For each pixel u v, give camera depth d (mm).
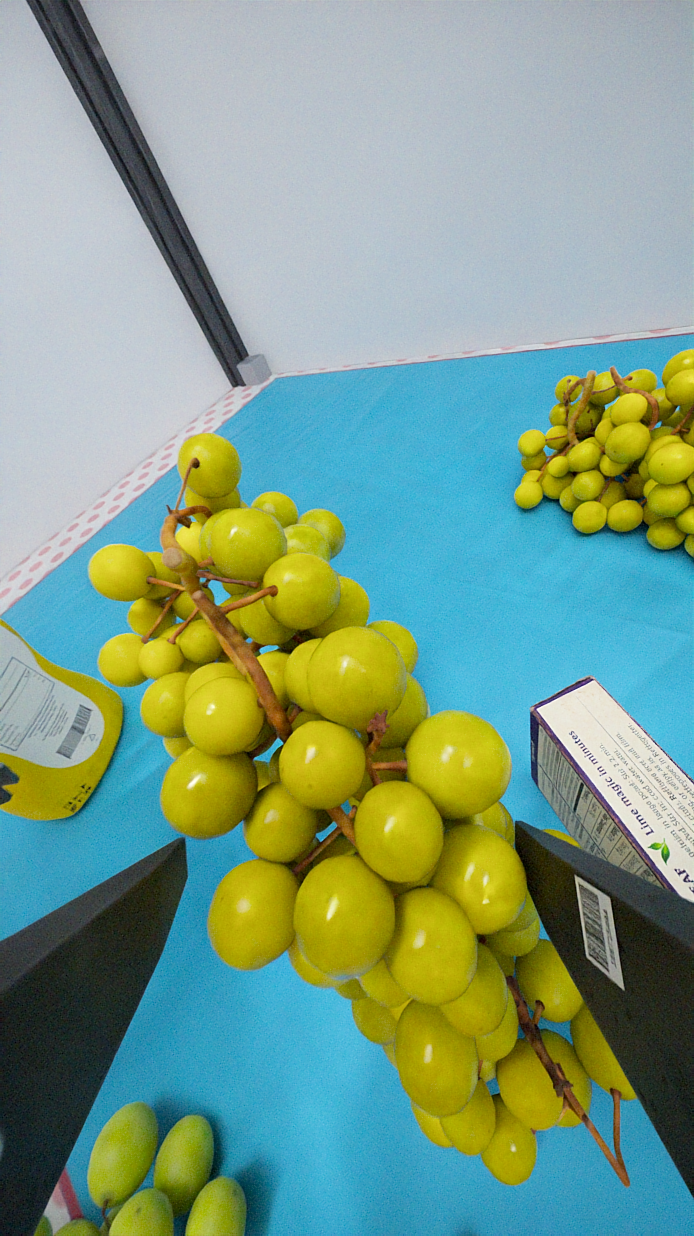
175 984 201
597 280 411
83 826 277
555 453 329
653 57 302
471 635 266
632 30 298
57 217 536
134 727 317
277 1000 184
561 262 416
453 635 271
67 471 616
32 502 594
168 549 92
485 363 493
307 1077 165
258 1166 155
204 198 571
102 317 600
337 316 595
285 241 554
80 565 527
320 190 486
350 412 536
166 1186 144
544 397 407
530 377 439
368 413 517
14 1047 54
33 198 515
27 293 533
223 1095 170
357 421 513
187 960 206
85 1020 66
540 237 410
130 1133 150
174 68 474
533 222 405
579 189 372
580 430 300
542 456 316
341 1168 148
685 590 237
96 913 69
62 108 514
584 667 229
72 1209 165
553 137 357
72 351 584
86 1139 176
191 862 236
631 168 346
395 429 468
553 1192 130
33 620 478
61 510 623
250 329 701
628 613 240
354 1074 161
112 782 292
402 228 469
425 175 423
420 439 437
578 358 430
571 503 290
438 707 244
